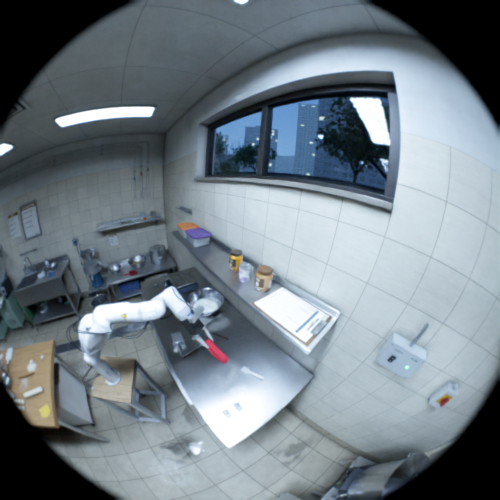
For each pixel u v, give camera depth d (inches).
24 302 28.83
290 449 28.80
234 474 19.03
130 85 23.46
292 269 33.24
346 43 8.20
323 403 32.13
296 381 31.94
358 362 23.82
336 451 23.87
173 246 106.02
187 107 50.63
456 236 9.43
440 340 11.11
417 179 12.50
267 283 31.49
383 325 19.83
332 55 11.78
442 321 11.35
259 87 25.85
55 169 41.97
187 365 33.88
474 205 6.03
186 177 65.56
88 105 22.21
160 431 29.98
